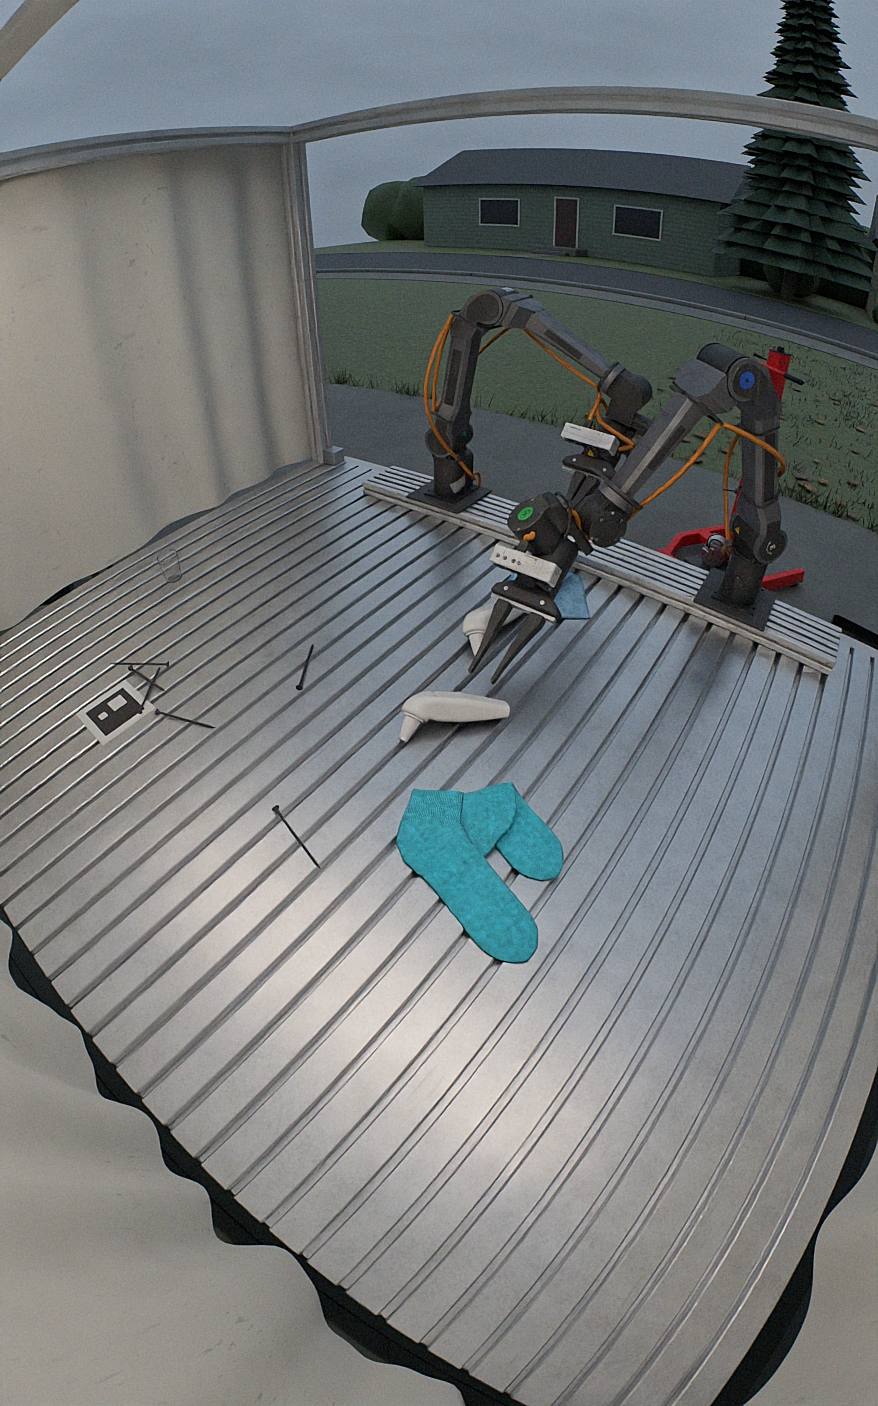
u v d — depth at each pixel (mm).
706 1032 462
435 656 876
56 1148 255
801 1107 386
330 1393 182
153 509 1179
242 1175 388
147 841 652
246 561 1097
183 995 516
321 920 592
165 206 848
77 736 778
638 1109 417
